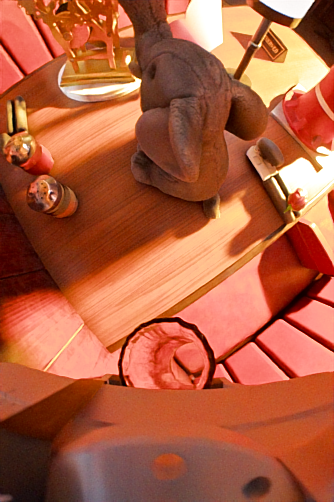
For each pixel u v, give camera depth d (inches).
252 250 13.54
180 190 10.36
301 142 13.12
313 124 11.48
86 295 12.80
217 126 6.32
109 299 12.94
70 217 12.45
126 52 9.67
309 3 3.79
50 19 5.13
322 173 13.79
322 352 15.94
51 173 12.15
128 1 3.10
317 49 43.22
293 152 13.46
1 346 5.58
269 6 4.67
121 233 12.78
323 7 35.93
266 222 13.52
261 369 19.74
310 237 21.02
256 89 12.94
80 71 10.21
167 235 13.02
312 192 13.77
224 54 12.52
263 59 12.82
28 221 12.20
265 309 26.28
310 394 1.98
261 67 12.85
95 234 12.65
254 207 13.39
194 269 13.27
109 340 13.08
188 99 4.95
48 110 11.76
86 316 12.87
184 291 13.30
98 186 12.49
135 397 2.46
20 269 9.64
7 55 14.49
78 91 11.20
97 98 11.72
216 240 13.29
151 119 6.19
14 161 8.66
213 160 8.15
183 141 5.30
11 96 11.27
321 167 13.50
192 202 13.03
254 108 5.97
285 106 12.36
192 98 4.94
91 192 12.48
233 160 13.10
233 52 12.57
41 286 10.73
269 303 26.28
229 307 25.78
